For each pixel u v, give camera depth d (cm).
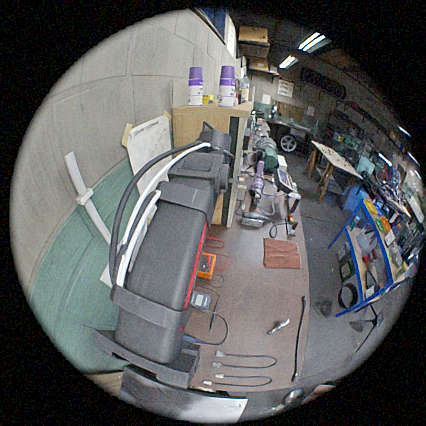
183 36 23.2
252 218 75.8
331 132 299.1
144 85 24.8
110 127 21.6
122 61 13.6
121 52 11.1
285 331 40.4
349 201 251.7
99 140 20.2
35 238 9.1
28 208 7.4
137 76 20.9
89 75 9.1
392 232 57.8
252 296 51.8
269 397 45.7
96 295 23.6
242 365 31.8
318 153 396.3
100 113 17.3
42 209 10.7
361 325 77.9
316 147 248.9
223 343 38.6
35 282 7.2
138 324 8.3
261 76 281.4
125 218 34.8
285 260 61.7
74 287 17.2
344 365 45.0
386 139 218.2
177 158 17.9
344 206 219.8
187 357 9.5
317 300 119.6
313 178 299.1
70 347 8.6
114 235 10.9
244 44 92.3
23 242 6.1
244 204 88.0
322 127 332.5
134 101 24.8
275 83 286.4
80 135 15.1
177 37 21.5
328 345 77.3
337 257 155.0
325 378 43.1
